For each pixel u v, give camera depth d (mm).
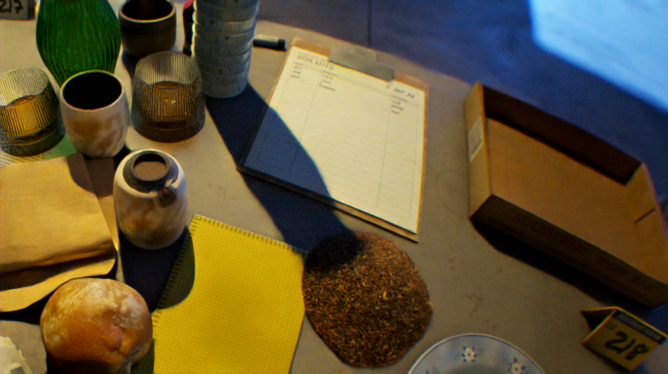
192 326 391
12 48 650
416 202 428
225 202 459
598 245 369
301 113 509
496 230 401
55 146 524
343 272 377
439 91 523
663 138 1306
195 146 502
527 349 334
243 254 422
